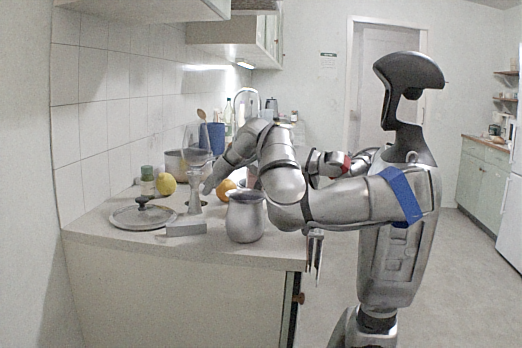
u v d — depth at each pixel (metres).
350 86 3.735
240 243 0.789
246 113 3.662
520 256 2.136
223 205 1.040
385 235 0.574
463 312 1.814
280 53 3.367
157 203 1.034
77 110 0.844
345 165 0.820
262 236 0.830
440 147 3.711
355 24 5.888
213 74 2.219
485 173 3.034
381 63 0.570
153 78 1.315
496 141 2.861
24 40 0.610
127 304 0.817
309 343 1.682
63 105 0.781
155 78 1.334
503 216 2.497
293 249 0.764
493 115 3.205
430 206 0.491
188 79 1.738
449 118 3.620
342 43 3.642
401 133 0.600
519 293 1.898
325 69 3.735
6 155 0.603
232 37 1.601
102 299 0.828
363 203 0.477
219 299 0.770
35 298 0.689
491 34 3.293
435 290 2.108
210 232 0.843
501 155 2.714
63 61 0.755
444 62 3.490
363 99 6.404
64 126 0.794
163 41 1.369
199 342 0.810
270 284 0.742
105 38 0.933
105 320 0.845
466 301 1.926
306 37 3.688
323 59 3.714
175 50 1.516
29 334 0.649
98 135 0.962
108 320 0.843
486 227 3.019
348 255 2.699
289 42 3.729
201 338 0.806
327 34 3.645
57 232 0.793
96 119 0.944
